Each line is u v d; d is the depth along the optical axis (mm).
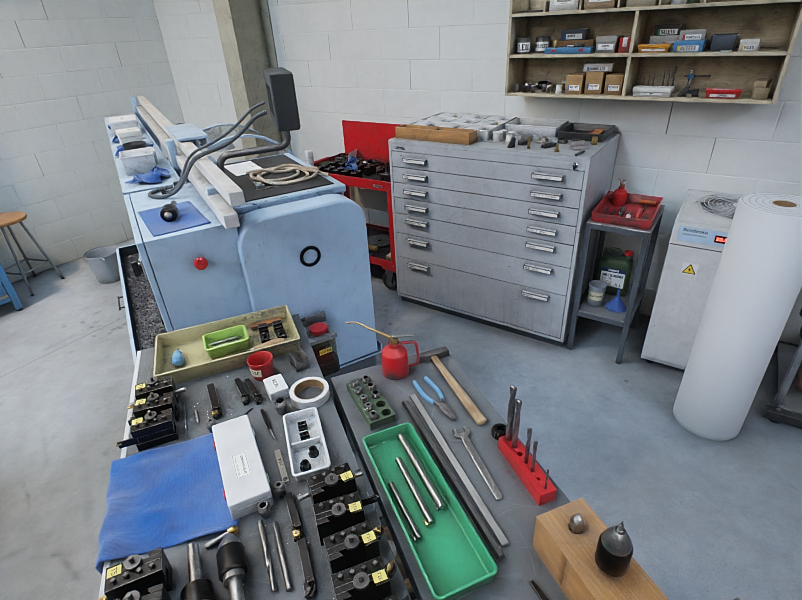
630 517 1996
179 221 1587
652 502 2052
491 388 2730
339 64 3786
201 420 1221
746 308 1979
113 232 4866
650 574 1792
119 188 4811
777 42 2330
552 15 2811
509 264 2943
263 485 982
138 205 1769
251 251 1616
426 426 1184
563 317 2908
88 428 2609
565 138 2723
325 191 1777
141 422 1135
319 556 893
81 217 4585
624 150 2924
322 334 1790
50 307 3815
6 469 2386
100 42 4362
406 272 3450
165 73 4914
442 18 3180
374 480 1052
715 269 2388
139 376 1392
